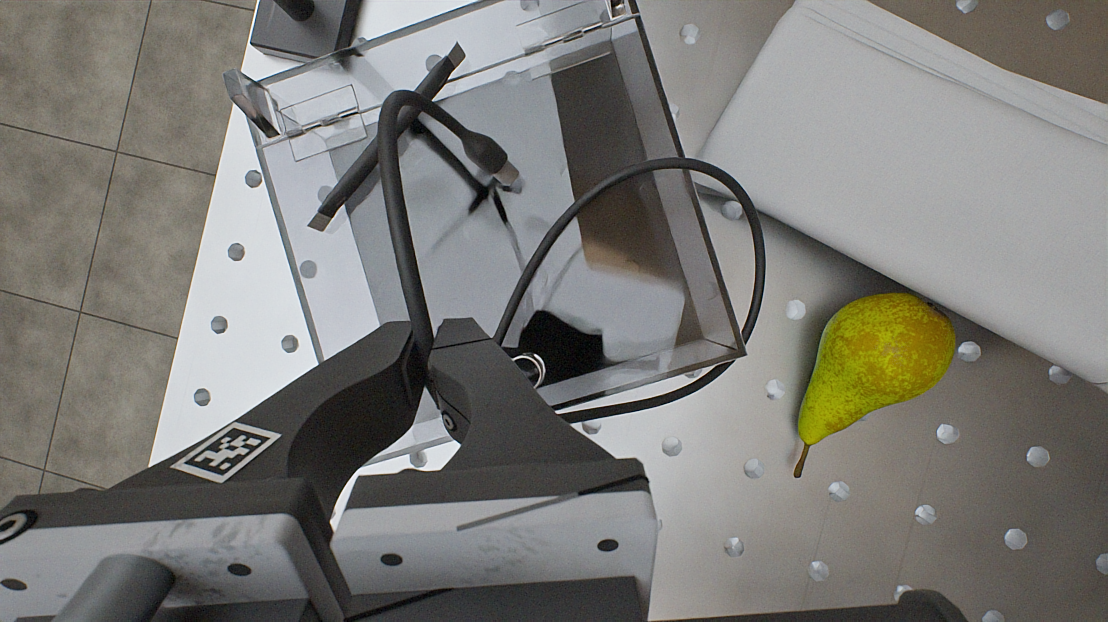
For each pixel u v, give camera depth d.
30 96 1.175
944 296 0.237
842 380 0.256
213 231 0.324
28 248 1.175
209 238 0.324
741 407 0.296
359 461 0.113
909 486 0.288
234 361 0.322
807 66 0.260
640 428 0.301
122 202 1.155
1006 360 0.284
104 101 1.159
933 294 0.240
